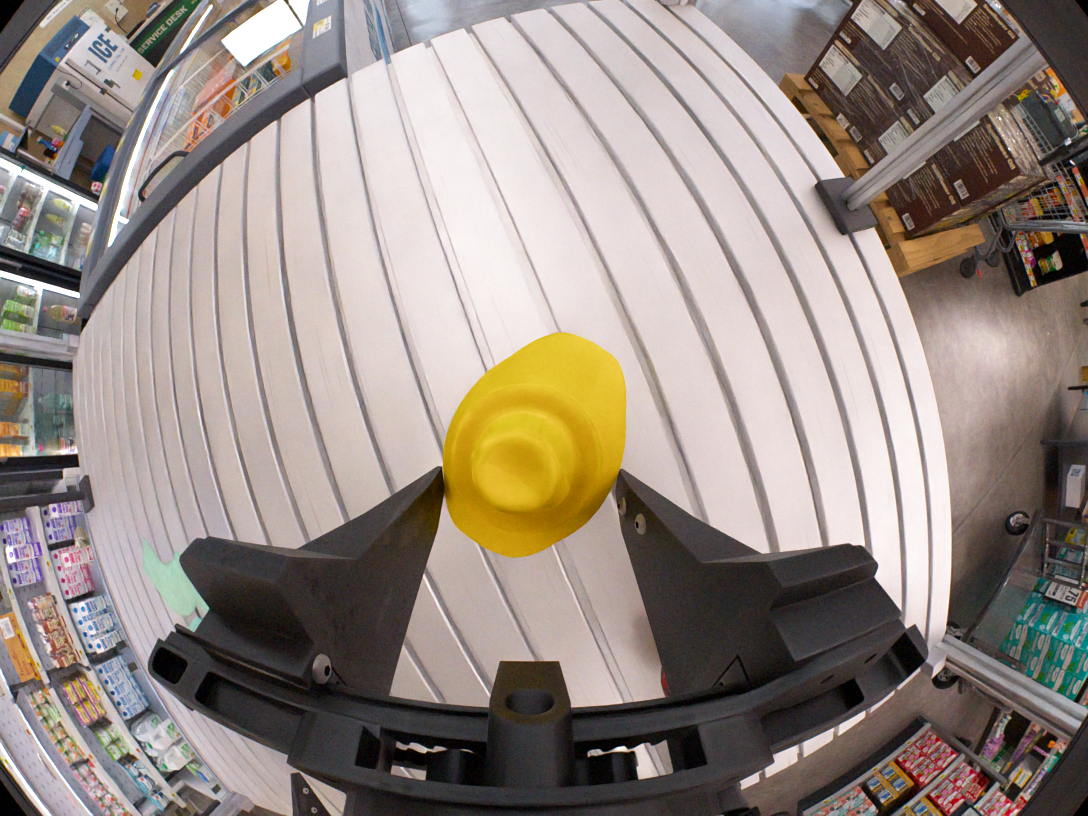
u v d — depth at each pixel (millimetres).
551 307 268
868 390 255
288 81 320
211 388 278
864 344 258
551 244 270
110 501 284
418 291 272
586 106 274
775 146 267
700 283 264
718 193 267
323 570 54
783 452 257
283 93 319
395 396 269
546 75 278
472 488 93
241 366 277
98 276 330
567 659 257
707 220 278
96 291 345
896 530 248
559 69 278
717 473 259
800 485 255
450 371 269
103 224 362
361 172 283
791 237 263
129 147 380
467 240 272
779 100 269
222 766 261
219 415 276
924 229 753
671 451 261
